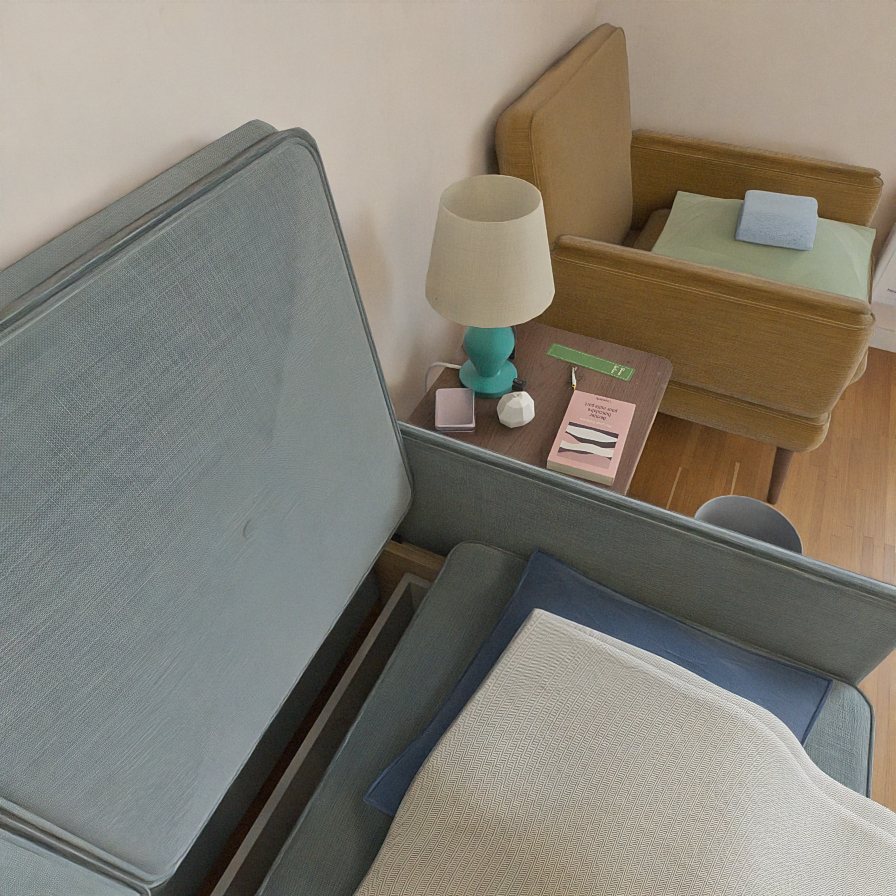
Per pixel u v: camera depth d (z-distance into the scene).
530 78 1.465
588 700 0.775
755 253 1.434
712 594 0.928
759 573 0.855
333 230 0.737
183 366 0.569
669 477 1.698
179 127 0.650
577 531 0.967
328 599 0.871
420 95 1.054
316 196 0.689
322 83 0.826
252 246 0.620
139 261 0.528
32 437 0.467
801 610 0.868
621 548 0.948
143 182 0.632
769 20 1.591
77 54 0.533
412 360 1.354
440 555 1.198
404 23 0.949
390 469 0.957
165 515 0.575
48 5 0.500
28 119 0.514
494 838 0.692
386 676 0.933
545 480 0.934
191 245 0.564
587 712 0.764
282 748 1.147
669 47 1.727
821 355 1.274
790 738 0.748
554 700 0.782
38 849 0.552
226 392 0.614
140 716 0.604
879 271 1.787
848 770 0.822
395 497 0.987
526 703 0.784
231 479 0.639
